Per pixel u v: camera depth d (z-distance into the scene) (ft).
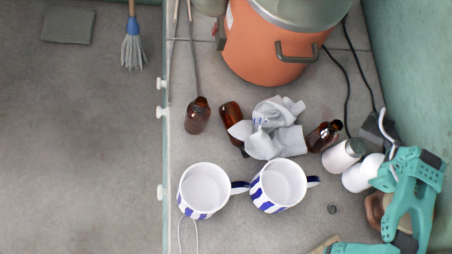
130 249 4.646
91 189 4.814
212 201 2.382
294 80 2.869
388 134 2.013
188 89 2.665
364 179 2.424
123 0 5.883
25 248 4.428
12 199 4.592
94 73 5.402
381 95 2.979
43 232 4.526
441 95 2.413
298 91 2.840
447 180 2.357
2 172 4.681
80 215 4.676
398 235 1.641
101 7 5.824
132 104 5.343
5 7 5.507
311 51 2.379
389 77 2.941
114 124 5.185
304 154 2.657
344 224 2.526
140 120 5.279
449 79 2.350
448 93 2.357
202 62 2.768
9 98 5.033
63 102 5.158
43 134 4.948
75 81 5.302
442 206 2.395
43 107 5.078
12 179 4.674
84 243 4.570
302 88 2.857
